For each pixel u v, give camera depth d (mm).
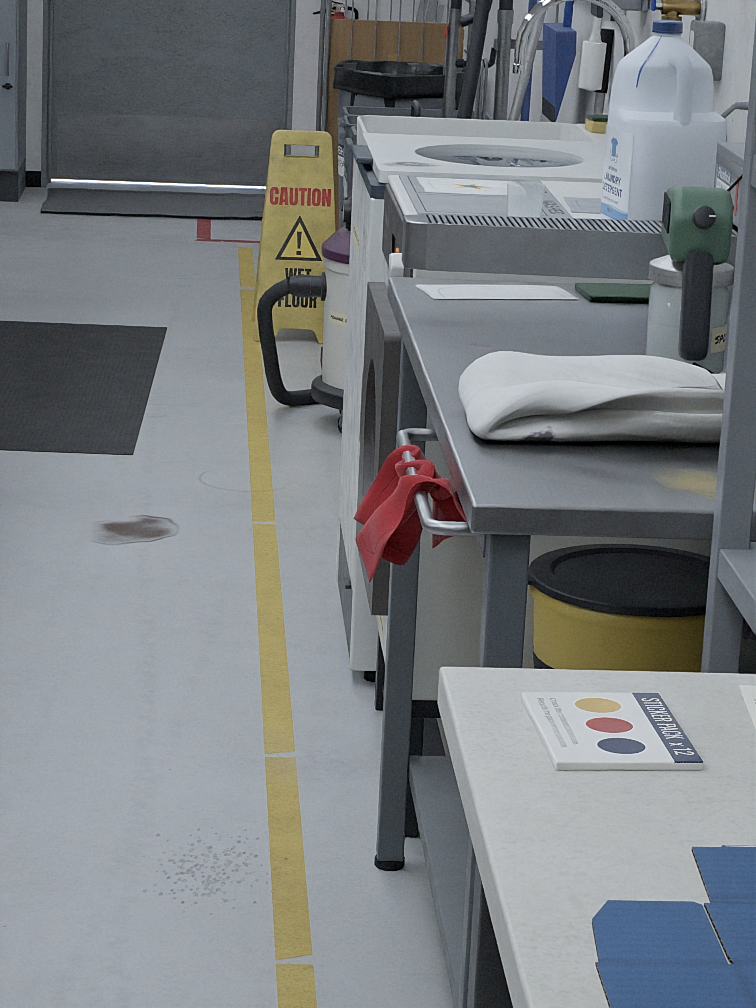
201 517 5419
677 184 3545
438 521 2432
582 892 1396
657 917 1361
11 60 9366
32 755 4023
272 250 7224
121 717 4209
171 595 4873
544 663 3350
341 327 6118
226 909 3493
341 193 8097
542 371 2691
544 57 6053
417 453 2681
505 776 1561
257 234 9077
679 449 2576
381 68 8239
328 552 5206
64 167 10084
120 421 6220
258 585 4960
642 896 1394
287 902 3524
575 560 3439
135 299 7777
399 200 3838
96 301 7717
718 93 4435
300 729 4193
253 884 3579
